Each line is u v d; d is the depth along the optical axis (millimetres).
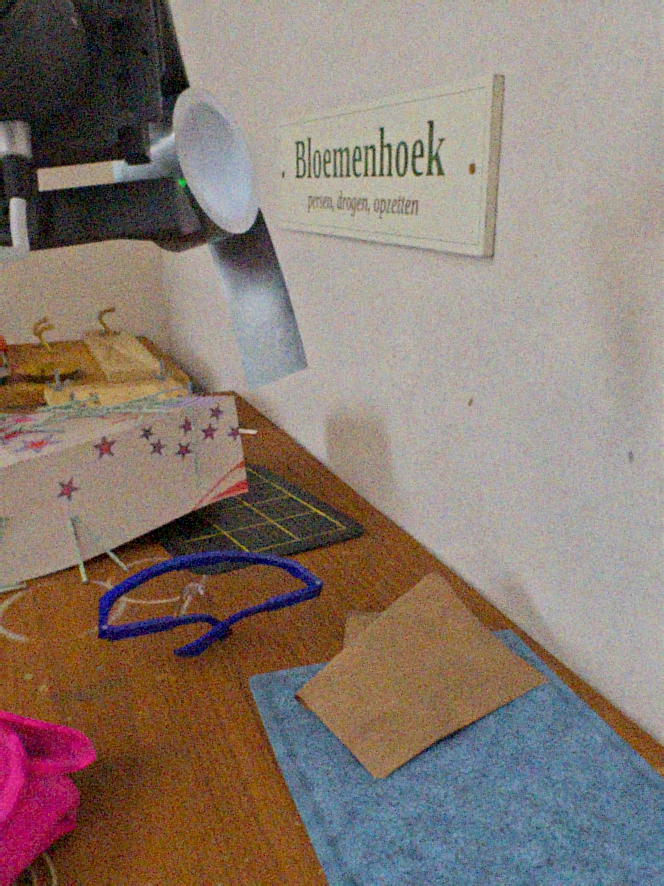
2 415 751
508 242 573
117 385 1167
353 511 814
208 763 460
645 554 480
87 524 696
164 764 459
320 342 934
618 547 501
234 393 1272
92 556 695
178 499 731
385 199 721
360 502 837
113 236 309
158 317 1797
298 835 409
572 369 523
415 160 664
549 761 455
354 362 849
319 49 843
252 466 934
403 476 771
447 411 679
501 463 612
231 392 1279
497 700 502
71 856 396
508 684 514
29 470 676
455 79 612
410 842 399
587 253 498
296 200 929
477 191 585
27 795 387
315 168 865
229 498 839
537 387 560
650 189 445
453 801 426
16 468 672
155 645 577
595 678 536
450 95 604
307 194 895
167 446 726
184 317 1609
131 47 296
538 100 525
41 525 682
